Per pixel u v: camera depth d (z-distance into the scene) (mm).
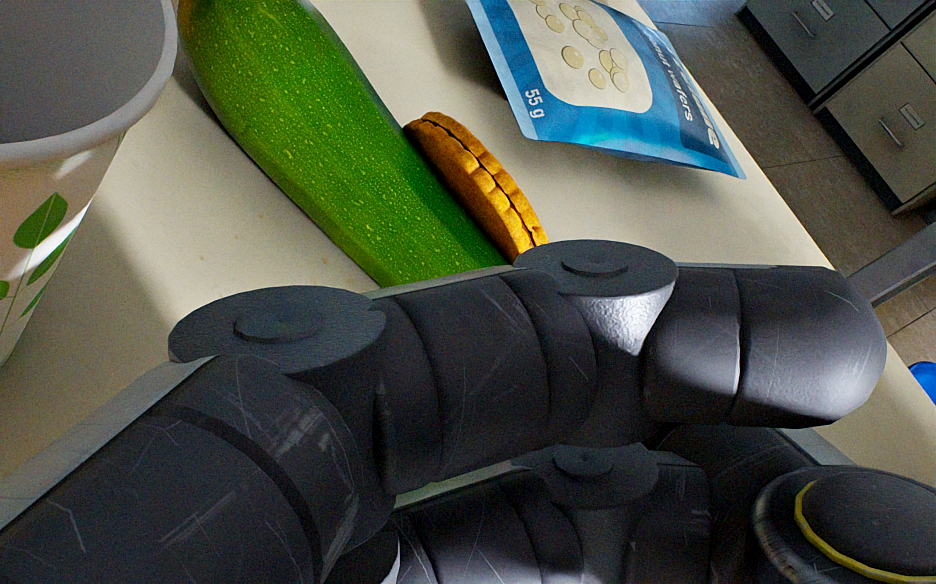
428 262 260
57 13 163
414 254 260
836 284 96
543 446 96
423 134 263
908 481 101
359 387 79
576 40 394
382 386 81
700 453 114
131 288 234
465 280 95
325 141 253
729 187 477
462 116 370
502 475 109
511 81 372
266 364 74
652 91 406
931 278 2601
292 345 79
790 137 2616
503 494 105
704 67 2550
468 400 85
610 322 93
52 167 123
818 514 92
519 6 396
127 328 226
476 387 85
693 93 445
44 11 164
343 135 254
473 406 85
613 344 94
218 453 62
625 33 424
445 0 419
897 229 2677
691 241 419
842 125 2766
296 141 254
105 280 231
